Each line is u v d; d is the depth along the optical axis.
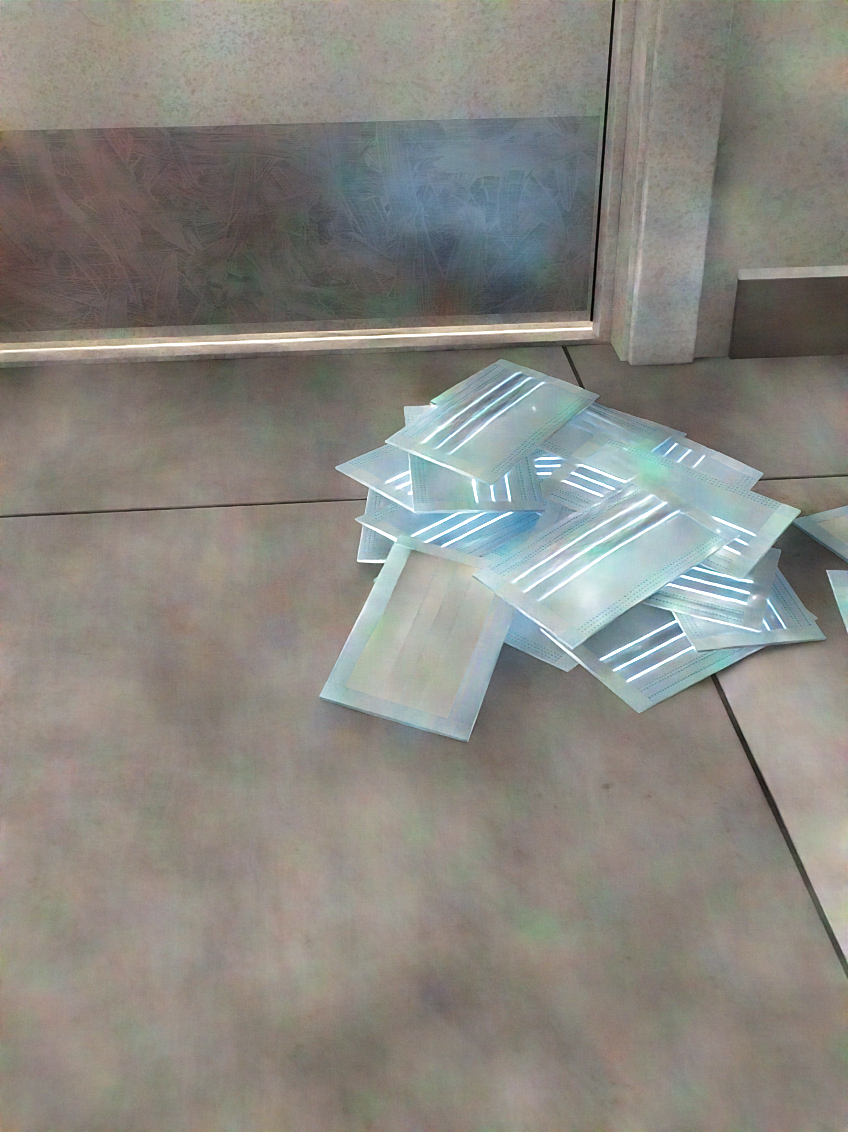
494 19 1.283
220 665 0.974
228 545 1.103
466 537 1.074
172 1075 0.697
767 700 0.945
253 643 0.996
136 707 0.936
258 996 0.737
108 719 0.925
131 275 1.372
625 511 1.073
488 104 1.322
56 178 1.316
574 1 1.282
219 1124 0.674
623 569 1.023
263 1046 0.711
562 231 1.394
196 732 0.915
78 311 1.385
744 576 1.027
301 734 0.914
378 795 0.866
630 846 0.830
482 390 1.205
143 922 0.780
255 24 1.264
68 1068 0.700
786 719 0.928
